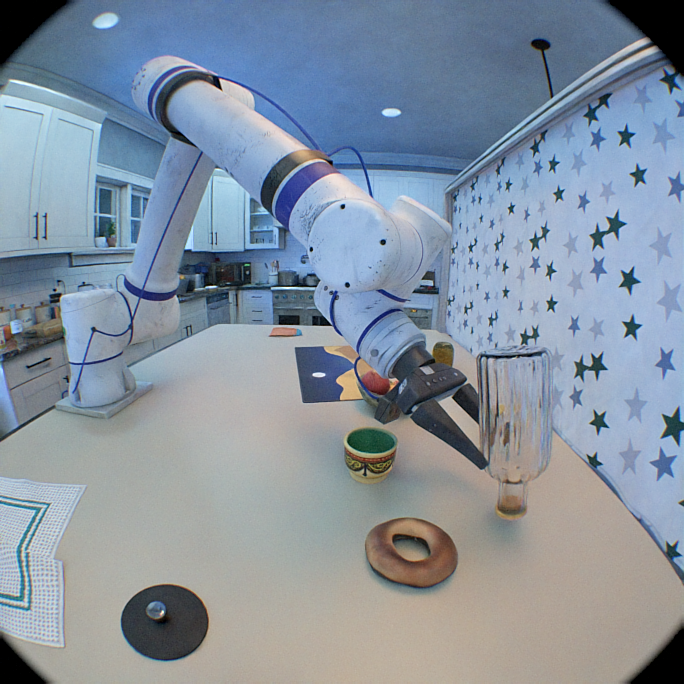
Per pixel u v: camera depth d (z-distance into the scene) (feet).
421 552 1.174
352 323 1.594
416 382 1.308
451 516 1.374
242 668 0.660
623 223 1.340
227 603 0.905
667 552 0.775
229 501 1.459
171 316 2.822
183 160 1.916
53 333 4.216
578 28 2.527
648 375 1.222
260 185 1.147
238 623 0.830
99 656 0.526
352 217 0.976
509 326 3.053
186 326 8.830
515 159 2.635
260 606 0.912
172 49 4.350
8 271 4.257
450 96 6.918
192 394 2.712
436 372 1.460
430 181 11.840
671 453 0.968
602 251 1.565
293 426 2.247
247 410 2.465
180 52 4.548
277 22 4.081
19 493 1.134
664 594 0.566
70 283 6.209
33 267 4.961
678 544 0.721
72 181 4.794
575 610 0.741
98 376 2.214
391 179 11.961
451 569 0.995
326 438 2.100
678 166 0.772
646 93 0.762
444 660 0.689
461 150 11.082
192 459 1.778
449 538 1.120
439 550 1.061
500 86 5.839
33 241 4.120
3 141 2.600
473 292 4.170
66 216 4.880
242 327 5.591
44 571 0.742
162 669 0.581
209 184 11.099
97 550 0.998
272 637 0.792
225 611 0.870
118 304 2.344
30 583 0.659
